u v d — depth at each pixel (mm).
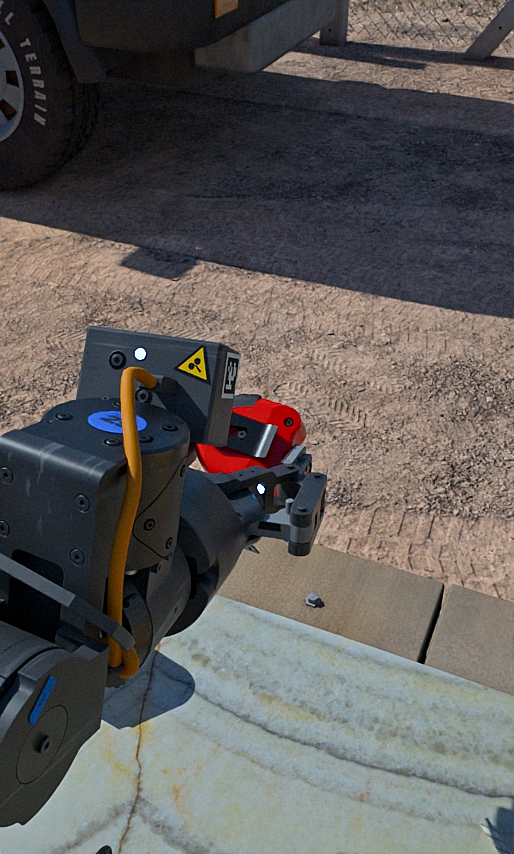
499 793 635
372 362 2382
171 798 628
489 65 4588
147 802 626
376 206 3207
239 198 3254
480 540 1843
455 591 783
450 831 613
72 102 2974
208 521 431
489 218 3126
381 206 3207
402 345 2452
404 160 3566
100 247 2917
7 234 2976
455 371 2351
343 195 3287
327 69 4542
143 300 2639
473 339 2480
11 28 2868
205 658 721
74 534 332
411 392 2271
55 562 339
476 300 2659
